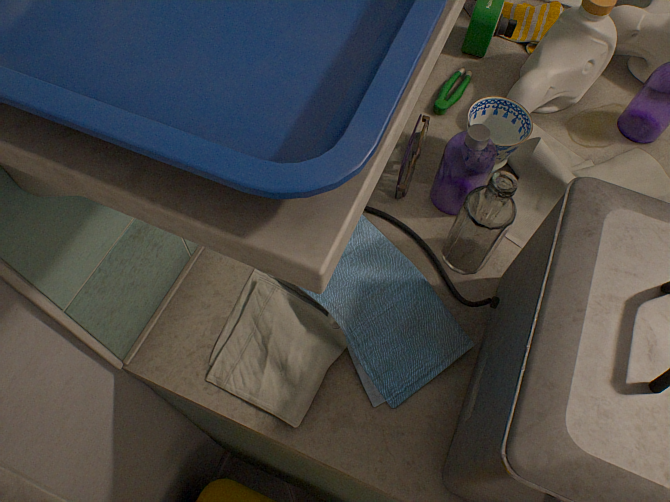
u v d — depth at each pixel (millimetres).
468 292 621
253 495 913
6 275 350
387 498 594
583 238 412
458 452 471
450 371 572
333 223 168
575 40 692
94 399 551
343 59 200
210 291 608
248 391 549
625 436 336
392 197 685
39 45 197
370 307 580
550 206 670
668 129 764
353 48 203
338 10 214
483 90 789
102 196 180
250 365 563
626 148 743
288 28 208
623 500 320
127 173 175
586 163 712
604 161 729
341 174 148
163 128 154
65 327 438
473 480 415
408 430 540
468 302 594
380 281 602
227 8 212
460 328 577
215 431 844
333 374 566
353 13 214
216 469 1228
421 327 582
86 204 403
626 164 703
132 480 745
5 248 342
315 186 146
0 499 354
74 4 210
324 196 173
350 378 564
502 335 482
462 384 566
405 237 655
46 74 190
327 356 556
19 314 392
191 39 202
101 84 189
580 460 329
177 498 1010
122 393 609
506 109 677
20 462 466
